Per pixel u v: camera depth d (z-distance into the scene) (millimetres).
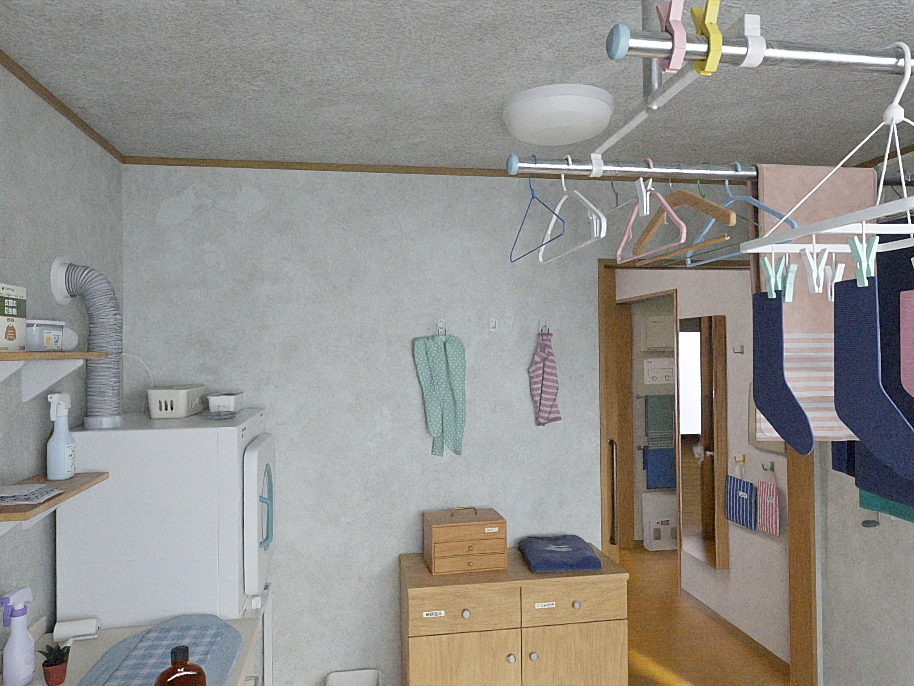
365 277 2607
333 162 2569
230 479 1891
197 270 2501
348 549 2582
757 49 832
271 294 2546
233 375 2518
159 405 2265
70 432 1823
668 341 5184
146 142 2301
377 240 2617
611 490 2816
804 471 2942
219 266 2515
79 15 1434
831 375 1444
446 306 2660
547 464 2722
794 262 1440
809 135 2303
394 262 2627
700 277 3913
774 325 943
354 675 2528
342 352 2588
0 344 1384
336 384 2583
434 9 1425
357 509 2590
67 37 1533
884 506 1670
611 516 2815
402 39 1561
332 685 2507
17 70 1666
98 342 1910
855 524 2723
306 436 2561
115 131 2184
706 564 3875
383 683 2598
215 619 1803
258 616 2195
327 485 2572
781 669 3193
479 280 2684
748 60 839
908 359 1017
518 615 2298
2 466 1600
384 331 2617
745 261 2870
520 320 2710
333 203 2590
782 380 925
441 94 1899
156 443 1858
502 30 1522
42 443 1807
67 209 1981
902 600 2493
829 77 1808
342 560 2578
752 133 2275
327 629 2565
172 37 1539
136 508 1847
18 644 1491
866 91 1911
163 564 1857
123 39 1546
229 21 1467
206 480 1880
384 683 2599
